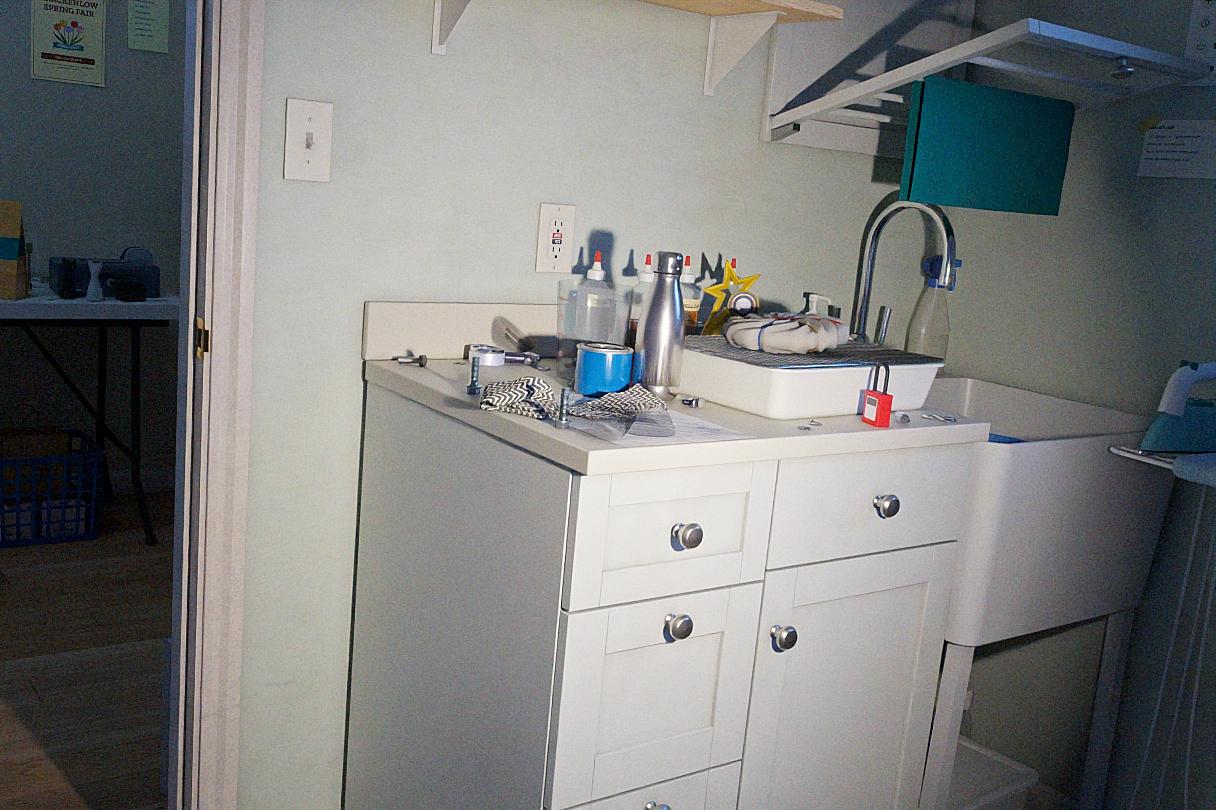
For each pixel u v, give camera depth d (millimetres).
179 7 3894
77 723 2487
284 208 1724
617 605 1464
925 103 1985
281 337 1762
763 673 1638
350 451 1865
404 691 1775
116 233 3924
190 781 1831
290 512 1827
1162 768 2223
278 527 1821
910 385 1800
